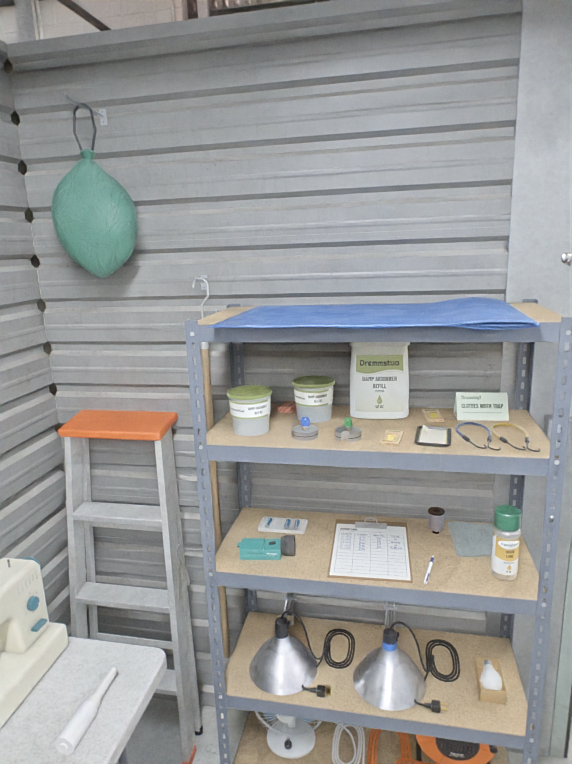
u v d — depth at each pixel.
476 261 1.576
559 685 1.850
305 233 1.656
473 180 1.526
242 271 1.724
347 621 1.921
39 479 1.926
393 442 1.378
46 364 1.928
